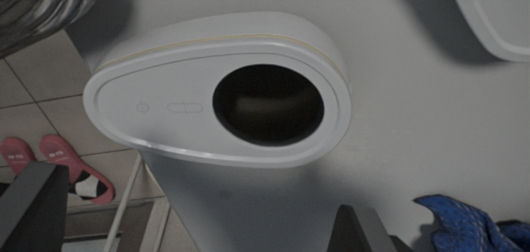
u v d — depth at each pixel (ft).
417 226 0.933
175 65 0.621
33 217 0.299
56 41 4.279
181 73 0.628
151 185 5.341
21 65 4.474
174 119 0.678
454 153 0.812
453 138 0.792
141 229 5.265
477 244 0.820
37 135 5.011
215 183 0.906
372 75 0.730
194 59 0.613
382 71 0.724
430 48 0.694
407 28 0.678
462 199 0.877
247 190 0.911
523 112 0.749
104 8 0.699
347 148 0.825
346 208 0.381
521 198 0.863
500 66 0.703
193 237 1.017
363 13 0.669
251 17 0.624
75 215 5.702
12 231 0.283
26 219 0.296
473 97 0.740
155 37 0.637
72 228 5.578
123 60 0.626
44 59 4.410
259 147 0.699
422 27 0.675
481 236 0.835
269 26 0.604
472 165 0.825
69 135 4.973
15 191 0.319
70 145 5.039
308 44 0.599
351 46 0.703
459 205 0.859
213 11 0.687
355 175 0.863
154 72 0.631
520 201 0.868
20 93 4.682
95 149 5.067
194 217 0.973
